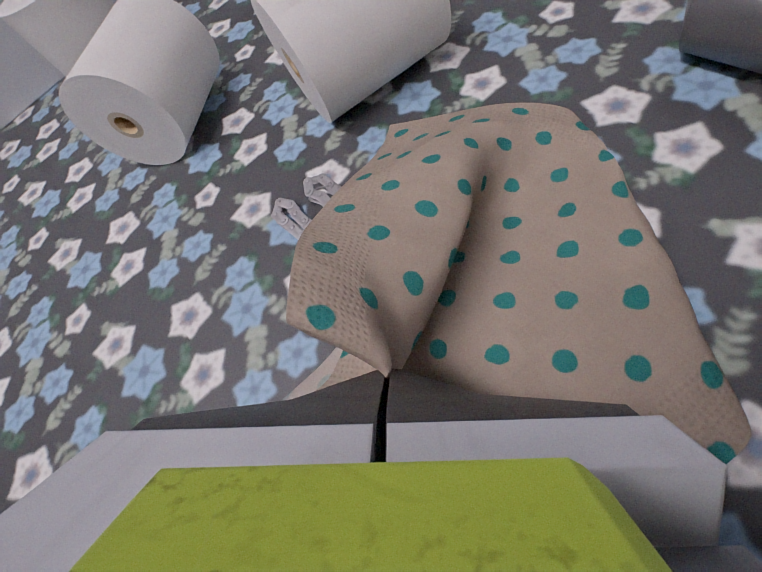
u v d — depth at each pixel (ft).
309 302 0.335
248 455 0.165
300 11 0.620
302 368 0.574
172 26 0.839
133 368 0.675
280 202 0.717
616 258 0.456
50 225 0.967
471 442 0.167
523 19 0.766
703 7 0.523
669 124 0.566
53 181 1.063
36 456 0.654
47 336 0.783
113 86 0.748
